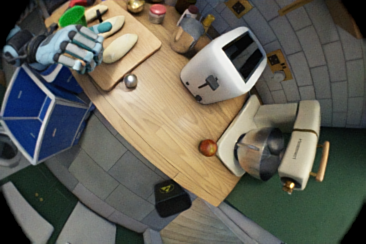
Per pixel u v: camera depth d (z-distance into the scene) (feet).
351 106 0.455
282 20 0.682
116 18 0.747
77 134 2.592
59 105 1.339
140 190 3.837
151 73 1.125
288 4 0.485
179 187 3.602
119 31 0.889
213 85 0.784
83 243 1.293
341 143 0.613
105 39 0.840
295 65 0.947
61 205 1.733
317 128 0.662
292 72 1.050
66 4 0.522
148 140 1.134
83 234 1.579
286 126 1.197
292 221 0.621
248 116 1.540
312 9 0.324
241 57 0.782
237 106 1.592
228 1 0.911
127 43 0.845
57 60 0.327
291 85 1.180
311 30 0.496
